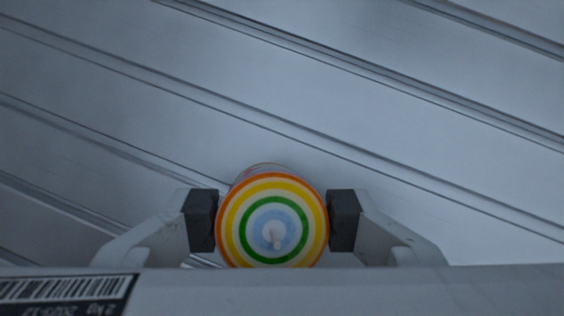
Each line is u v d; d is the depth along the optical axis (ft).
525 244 0.601
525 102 0.594
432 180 0.649
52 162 0.667
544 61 0.589
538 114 0.592
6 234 0.681
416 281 0.198
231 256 0.323
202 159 0.643
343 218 0.320
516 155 0.598
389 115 0.613
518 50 0.592
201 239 0.327
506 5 0.591
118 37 0.648
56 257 0.673
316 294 0.188
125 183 0.656
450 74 0.602
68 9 0.654
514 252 0.603
